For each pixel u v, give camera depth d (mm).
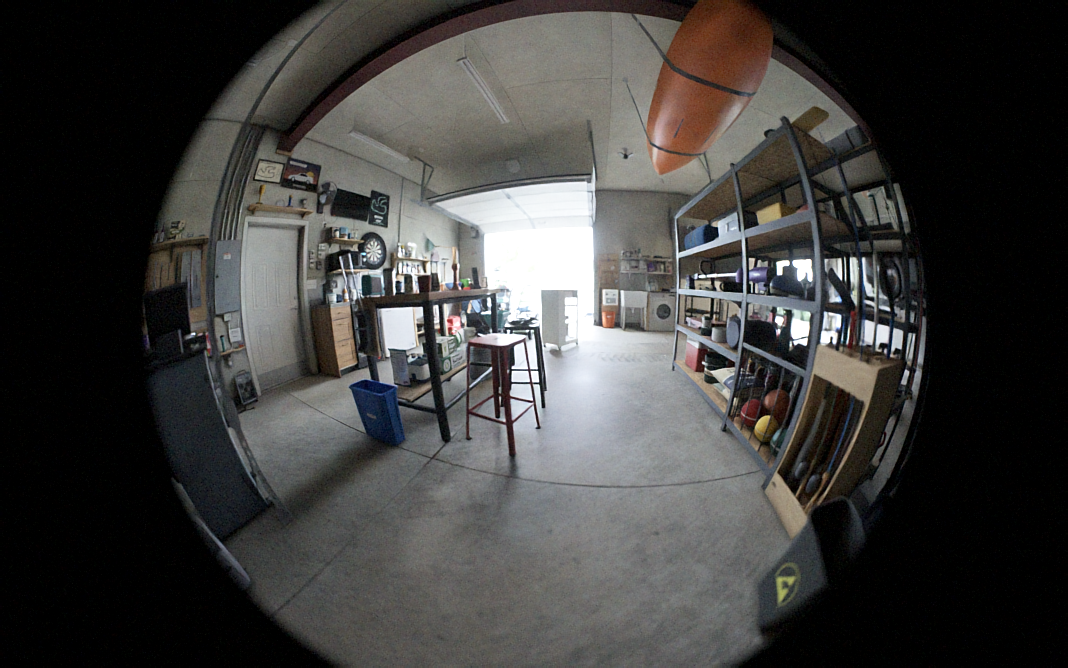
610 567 562
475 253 6020
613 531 737
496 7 534
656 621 278
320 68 573
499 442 1441
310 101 942
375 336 1361
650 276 5314
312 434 1197
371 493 859
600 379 2462
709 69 534
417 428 1540
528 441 1454
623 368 2757
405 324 3617
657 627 251
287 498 574
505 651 229
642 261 5121
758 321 1242
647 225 5103
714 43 314
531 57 1331
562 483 1069
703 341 1769
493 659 190
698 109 952
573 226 5385
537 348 1864
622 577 506
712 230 1762
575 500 946
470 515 848
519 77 1651
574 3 493
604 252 5462
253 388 1332
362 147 2372
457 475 1112
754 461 896
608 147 3195
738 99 667
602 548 659
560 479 1100
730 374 1455
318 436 1198
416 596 393
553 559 630
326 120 1422
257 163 955
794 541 201
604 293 5367
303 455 951
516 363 3086
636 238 5226
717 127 1078
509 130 2775
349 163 2466
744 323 1144
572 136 2951
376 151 2620
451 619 332
